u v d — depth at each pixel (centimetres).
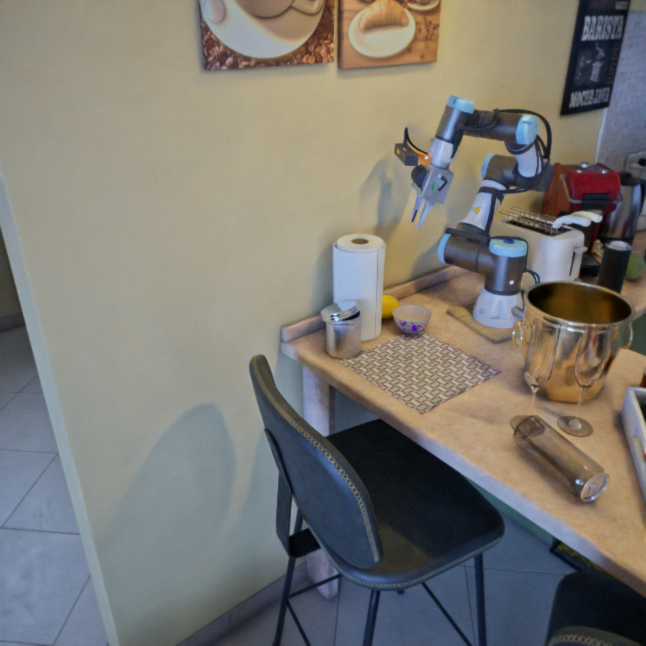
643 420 107.4
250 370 116.8
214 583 164.7
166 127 110.1
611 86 200.1
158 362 127.3
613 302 125.6
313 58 122.7
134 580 145.4
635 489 101.7
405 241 164.3
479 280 180.3
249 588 175.5
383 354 141.5
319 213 141.0
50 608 182.9
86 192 105.2
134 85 103.9
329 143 135.5
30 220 101.0
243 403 147.4
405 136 138.8
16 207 98.9
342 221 146.7
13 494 226.0
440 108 154.4
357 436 146.8
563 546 202.5
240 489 157.8
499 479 103.9
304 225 139.4
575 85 186.4
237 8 108.8
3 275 331.2
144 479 136.2
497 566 196.5
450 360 138.8
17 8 89.2
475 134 140.9
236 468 154.0
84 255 109.0
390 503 128.6
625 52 200.4
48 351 111.1
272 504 168.4
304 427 99.0
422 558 114.2
